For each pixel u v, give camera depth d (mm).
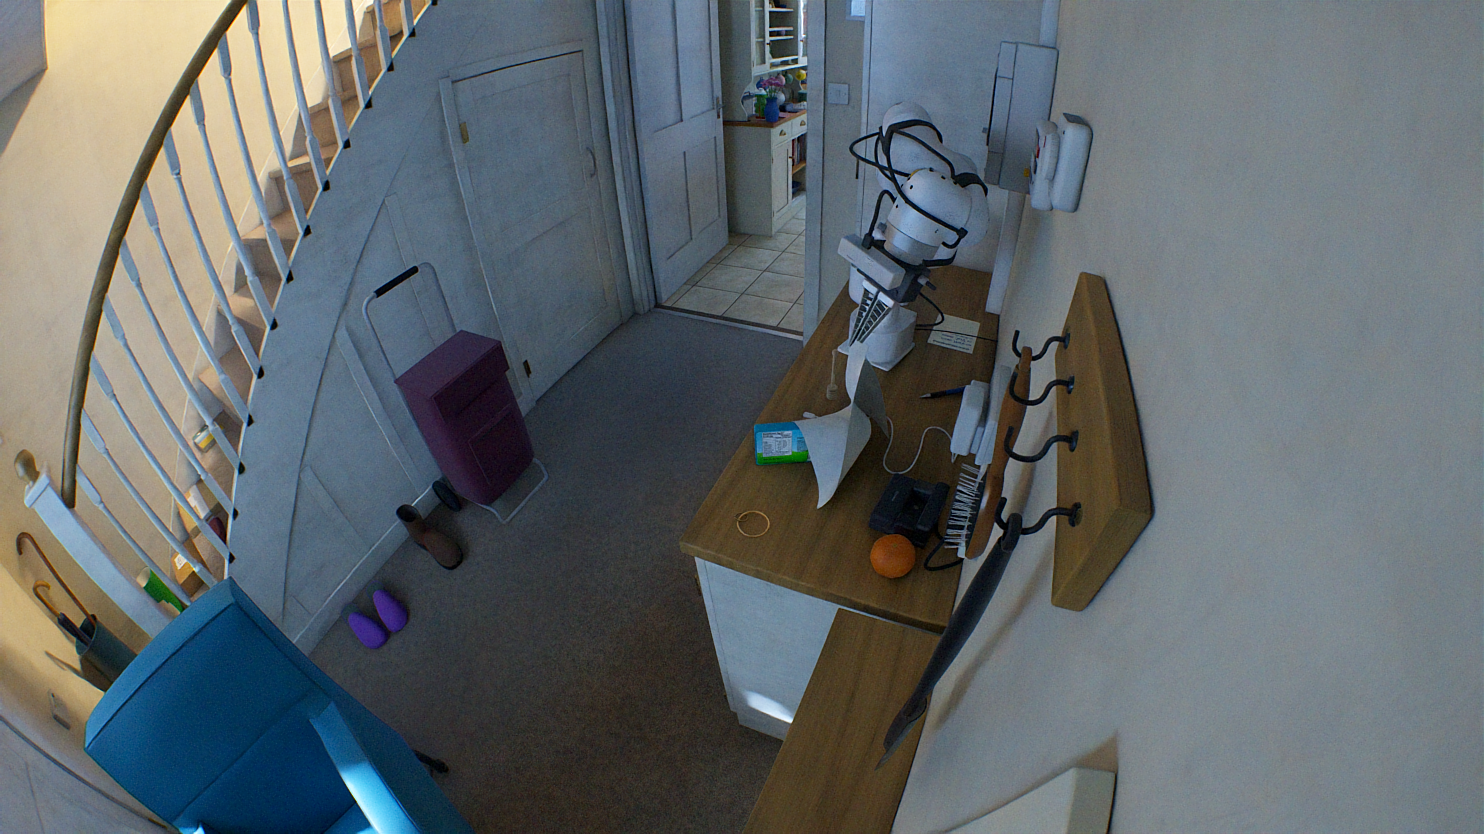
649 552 1858
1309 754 52
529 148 1996
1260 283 115
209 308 1415
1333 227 77
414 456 1850
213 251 1373
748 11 2912
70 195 626
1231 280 134
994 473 404
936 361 1158
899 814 488
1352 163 66
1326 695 55
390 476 1749
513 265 2130
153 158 635
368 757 666
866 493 879
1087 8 428
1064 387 304
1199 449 143
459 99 1573
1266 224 111
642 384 2588
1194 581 124
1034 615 294
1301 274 93
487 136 1769
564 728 1359
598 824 1149
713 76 2983
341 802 715
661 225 2931
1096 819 112
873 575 760
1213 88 144
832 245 2408
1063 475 258
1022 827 140
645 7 2182
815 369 1137
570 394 2539
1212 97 146
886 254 670
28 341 571
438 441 1660
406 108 1383
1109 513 174
